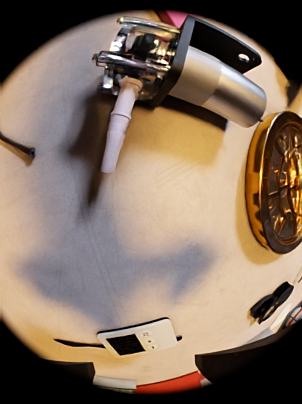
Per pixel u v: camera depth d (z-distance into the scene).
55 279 0.115
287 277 0.181
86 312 0.125
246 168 0.127
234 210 0.133
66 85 0.090
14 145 0.086
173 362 0.171
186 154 0.116
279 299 0.164
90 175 0.107
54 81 0.087
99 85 0.086
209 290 0.145
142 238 0.122
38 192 0.101
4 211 0.097
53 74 0.085
